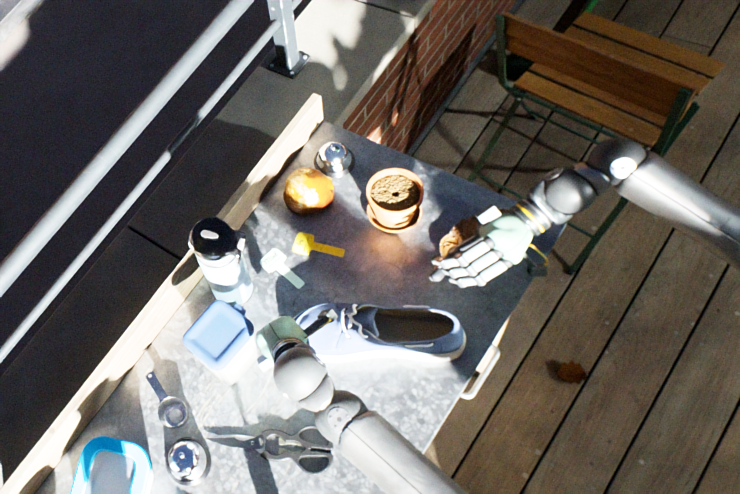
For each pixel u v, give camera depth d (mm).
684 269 1953
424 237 1340
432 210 1363
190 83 2882
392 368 1235
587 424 1834
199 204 1653
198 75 2892
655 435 1776
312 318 1278
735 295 1881
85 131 2926
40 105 3089
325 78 1730
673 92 1445
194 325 1237
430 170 1408
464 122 2400
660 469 1737
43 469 1299
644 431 1788
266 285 1390
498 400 1951
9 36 3404
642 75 1473
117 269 1631
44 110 3065
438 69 2177
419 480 887
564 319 1982
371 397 1221
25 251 1304
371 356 1245
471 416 1928
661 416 1793
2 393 1557
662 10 2386
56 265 2620
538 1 2561
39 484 1315
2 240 2762
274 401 1268
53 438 1273
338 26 1803
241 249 1193
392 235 1362
